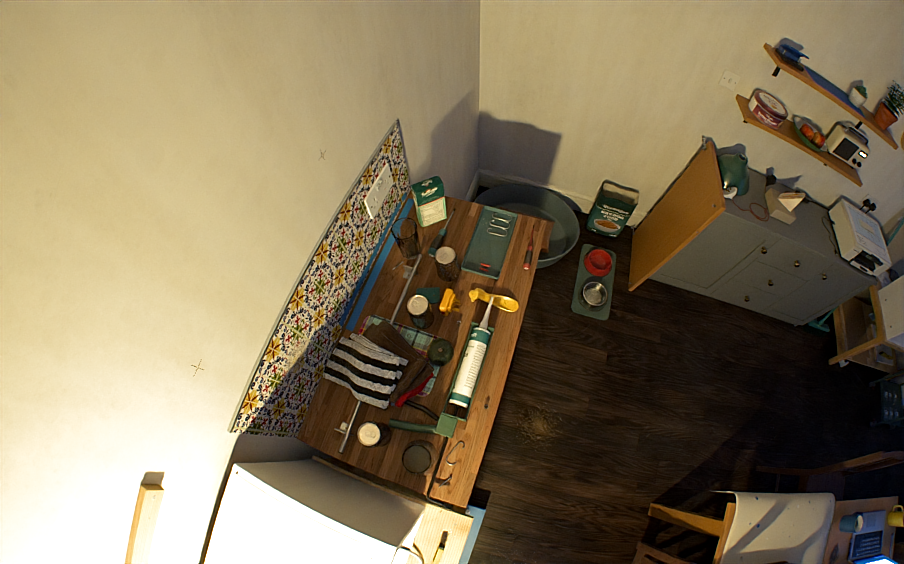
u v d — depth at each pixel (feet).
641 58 4.102
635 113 4.956
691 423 5.298
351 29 1.929
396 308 3.079
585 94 5.001
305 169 2.037
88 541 0.633
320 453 3.232
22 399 0.483
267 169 1.701
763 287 5.351
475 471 2.558
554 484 4.966
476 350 2.851
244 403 1.892
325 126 2.087
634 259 6.691
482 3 4.135
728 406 5.379
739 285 5.603
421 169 4.111
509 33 4.469
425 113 3.678
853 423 4.727
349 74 2.121
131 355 1.046
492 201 7.302
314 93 1.857
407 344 2.961
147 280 1.100
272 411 2.227
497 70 5.126
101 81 0.631
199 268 1.400
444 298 3.066
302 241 2.233
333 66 1.924
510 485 4.982
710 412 5.360
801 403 5.206
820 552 2.036
